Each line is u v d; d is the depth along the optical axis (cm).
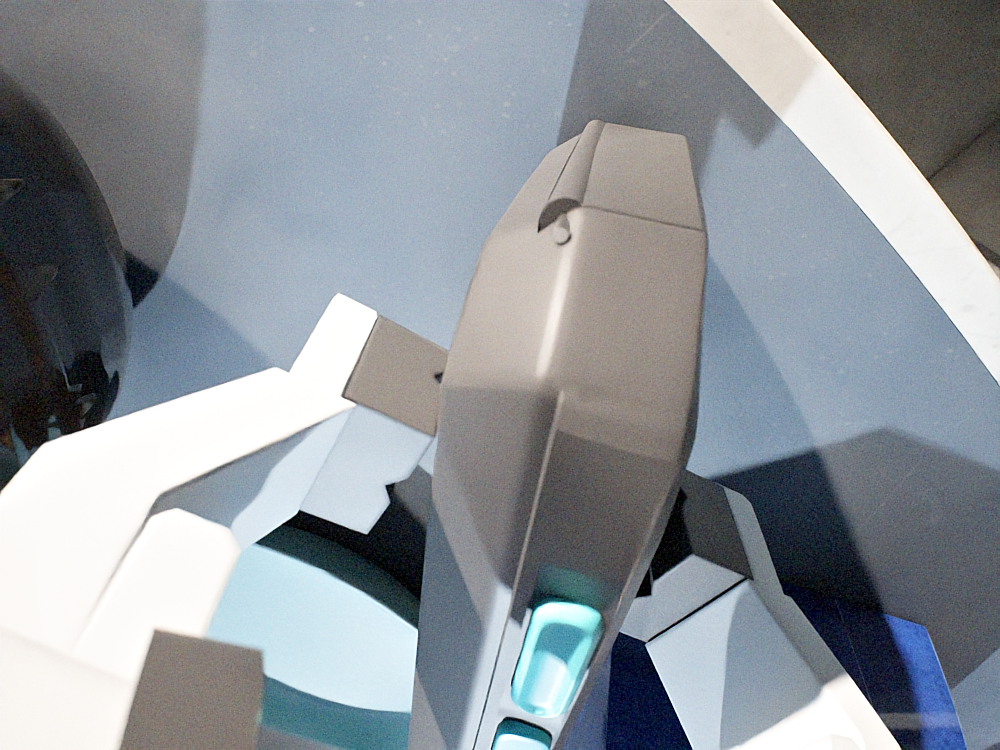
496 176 10.9
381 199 11.7
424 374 5.8
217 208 12.6
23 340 8.6
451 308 12.6
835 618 13.8
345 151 11.3
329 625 19.7
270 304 13.7
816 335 11.1
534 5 9.2
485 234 11.6
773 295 10.9
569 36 9.4
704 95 9.4
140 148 12.2
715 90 9.3
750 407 12.2
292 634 20.7
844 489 12.8
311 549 15.4
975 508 12.2
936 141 53.0
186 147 12.0
